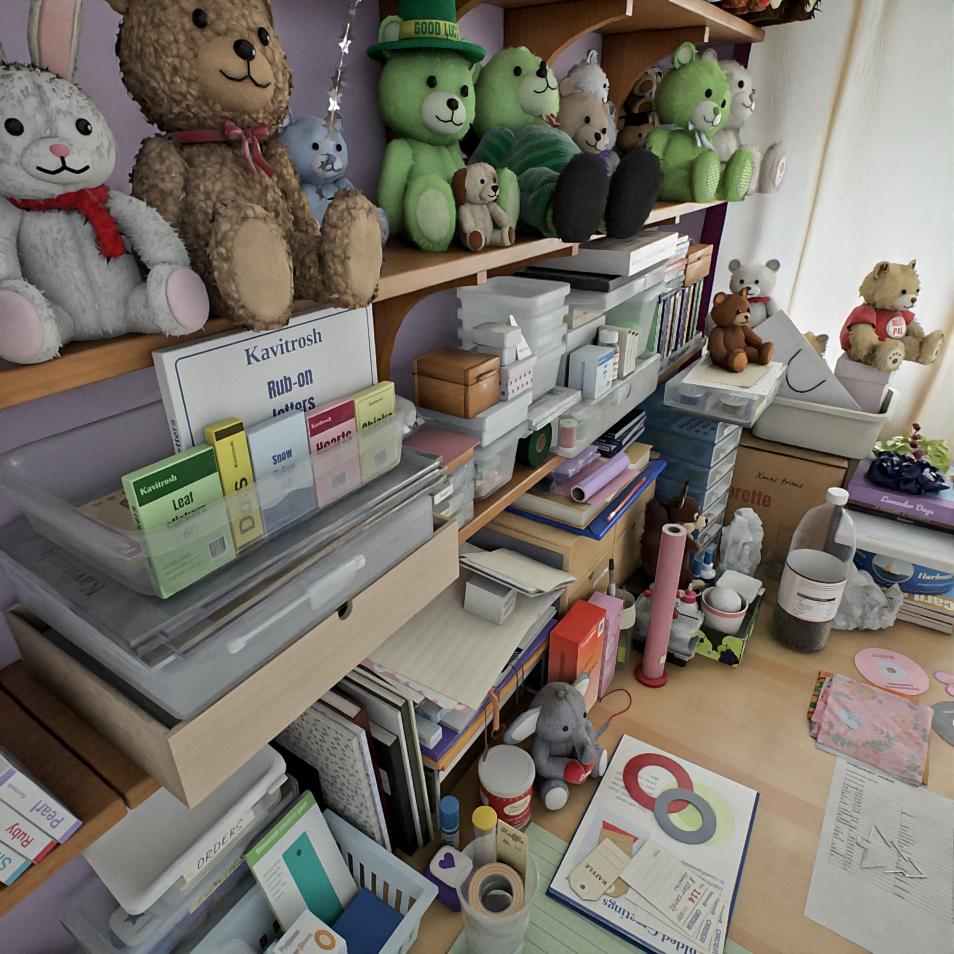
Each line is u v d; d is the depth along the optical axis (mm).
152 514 401
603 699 1146
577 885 850
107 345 384
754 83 1355
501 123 787
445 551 671
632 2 871
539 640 1000
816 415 1331
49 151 329
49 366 359
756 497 1444
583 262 982
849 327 1312
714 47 1476
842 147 1295
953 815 945
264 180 448
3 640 589
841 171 1312
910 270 1245
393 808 849
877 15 1190
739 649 1191
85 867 724
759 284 1398
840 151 1298
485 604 906
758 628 1307
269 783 711
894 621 1322
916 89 1241
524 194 752
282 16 662
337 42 726
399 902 844
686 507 1208
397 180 705
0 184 336
